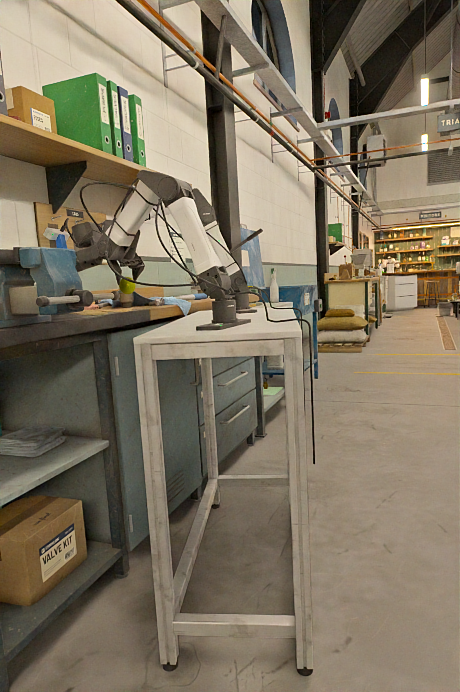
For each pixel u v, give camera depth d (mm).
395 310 11998
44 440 1501
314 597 1499
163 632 1226
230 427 2490
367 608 1437
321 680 1191
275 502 2149
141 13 2443
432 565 1628
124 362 1609
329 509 2057
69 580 1472
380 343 6774
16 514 1487
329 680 1189
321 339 6374
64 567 1481
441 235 14815
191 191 1287
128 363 1631
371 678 1188
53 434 1529
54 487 1720
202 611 1464
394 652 1265
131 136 2290
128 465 1632
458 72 10028
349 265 7156
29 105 1850
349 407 3613
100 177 2396
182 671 1242
